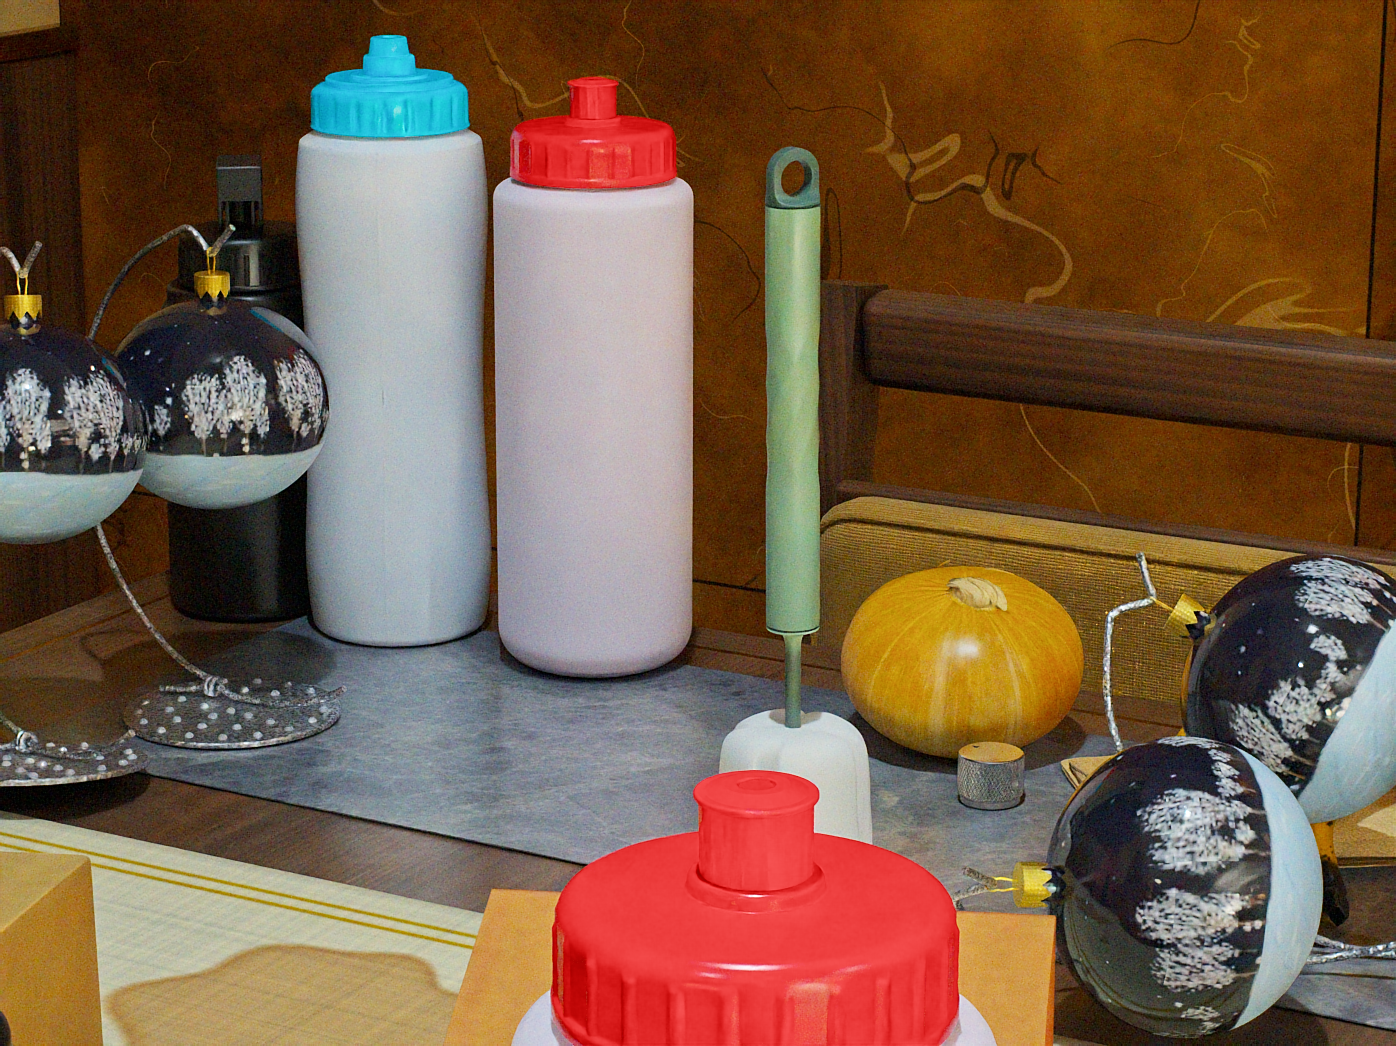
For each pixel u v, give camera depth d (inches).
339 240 55.51
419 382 56.15
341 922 45.39
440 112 55.44
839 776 43.39
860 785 43.99
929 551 60.10
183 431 51.38
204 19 85.63
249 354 51.66
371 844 48.42
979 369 61.51
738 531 81.32
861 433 63.27
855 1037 21.12
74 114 88.10
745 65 78.35
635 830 48.86
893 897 21.94
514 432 54.80
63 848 48.05
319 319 56.28
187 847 48.28
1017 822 49.22
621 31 79.76
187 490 52.08
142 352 51.82
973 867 47.45
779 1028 20.93
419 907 45.92
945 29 75.66
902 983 21.26
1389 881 46.94
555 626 55.14
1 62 85.61
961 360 61.62
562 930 21.77
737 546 81.43
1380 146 71.35
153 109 87.08
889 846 48.25
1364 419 58.26
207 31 85.67
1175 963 39.39
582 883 22.22
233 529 58.37
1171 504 75.59
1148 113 73.74
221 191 57.48
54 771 49.53
